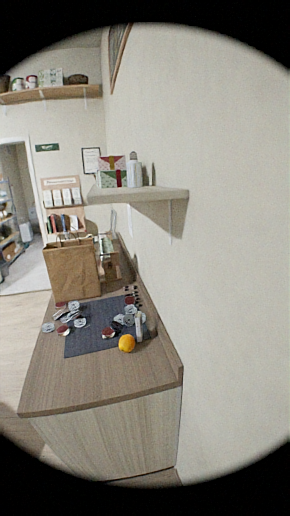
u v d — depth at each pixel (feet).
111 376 2.209
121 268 4.955
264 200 0.783
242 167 0.876
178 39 1.170
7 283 10.798
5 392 4.766
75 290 3.633
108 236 5.887
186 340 1.893
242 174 0.884
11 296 9.484
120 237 6.744
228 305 1.138
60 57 6.646
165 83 1.535
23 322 7.621
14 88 6.179
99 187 2.483
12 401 4.541
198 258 1.434
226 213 1.048
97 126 7.975
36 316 7.986
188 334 1.822
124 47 2.774
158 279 2.641
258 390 0.930
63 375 2.218
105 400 1.954
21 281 10.983
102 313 3.295
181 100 1.326
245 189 0.882
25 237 18.205
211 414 1.503
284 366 0.761
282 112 0.617
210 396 1.495
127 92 2.996
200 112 1.126
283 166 0.667
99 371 2.275
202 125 1.132
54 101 7.235
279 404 0.786
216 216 1.143
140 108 2.387
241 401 1.082
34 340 6.701
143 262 3.526
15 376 5.288
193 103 1.182
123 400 2.019
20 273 12.002
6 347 6.344
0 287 10.374
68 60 6.778
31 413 1.788
